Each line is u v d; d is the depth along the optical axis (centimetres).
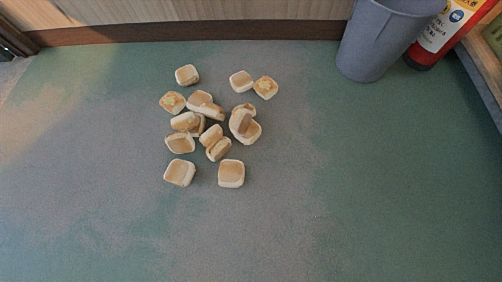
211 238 49.1
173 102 62.6
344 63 66.8
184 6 67.2
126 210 52.4
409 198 51.8
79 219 51.6
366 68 62.3
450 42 58.6
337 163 56.6
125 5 66.6
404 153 57.3
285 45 77.8
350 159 57.0
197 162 57.8
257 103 66.2
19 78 75.6
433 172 54.6
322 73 71.1
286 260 46.6
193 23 73.0
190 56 76.6
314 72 71.4
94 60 77.9
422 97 65.7
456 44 65.2
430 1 51.0
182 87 70.0
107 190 54.9
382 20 47.5
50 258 47.5
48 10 67.2
